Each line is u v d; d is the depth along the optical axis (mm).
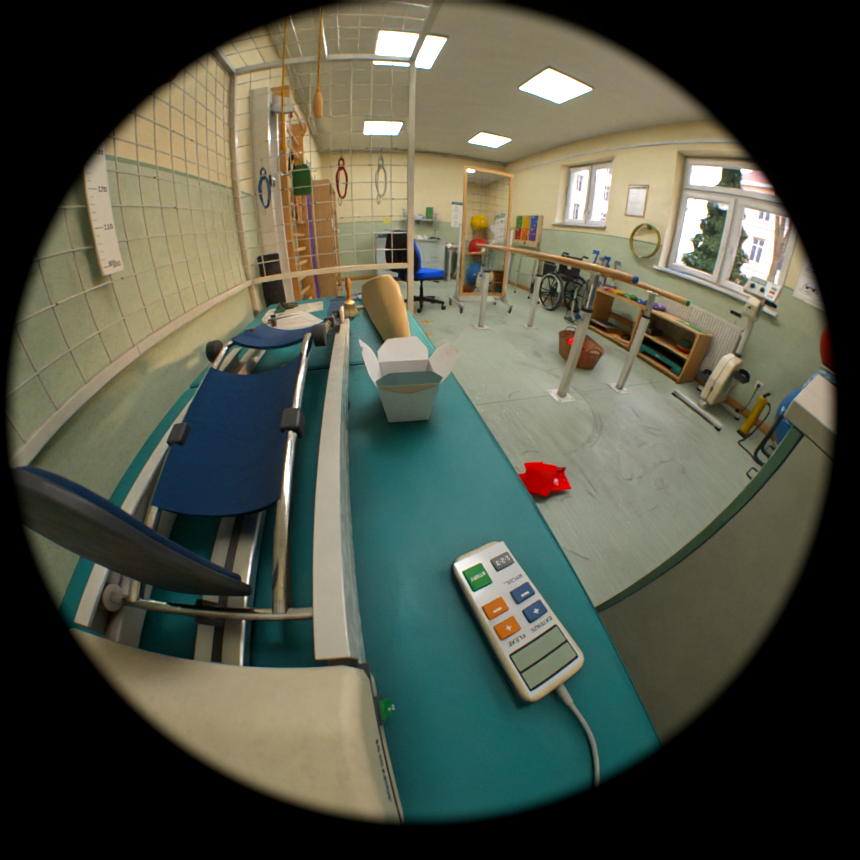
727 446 1250
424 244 5009
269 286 1447
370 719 106
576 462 1222
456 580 252
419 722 143
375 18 733
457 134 3229
